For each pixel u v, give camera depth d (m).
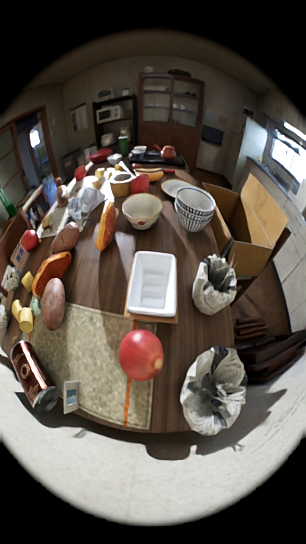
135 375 0.155
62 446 0.067
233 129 1.434
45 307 0.192
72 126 1.603
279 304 1.011
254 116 0.996
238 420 0.164
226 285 0.219
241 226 0.682
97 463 0.069
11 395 0.074
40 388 0.117
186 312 0.266
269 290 1.101
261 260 0.468
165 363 0.220
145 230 0.375
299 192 0.522
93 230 0.377
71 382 0.163
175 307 0.216
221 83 0.744
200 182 2.160
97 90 1.078
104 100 1.158
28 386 0.104
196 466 0.073
